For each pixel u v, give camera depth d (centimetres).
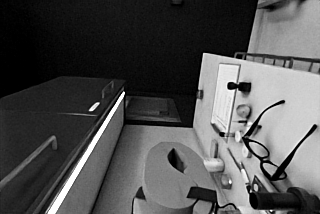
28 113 62.3
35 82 228.6
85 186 58.2
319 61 55.9
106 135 83.2
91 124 57.6
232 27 213.6
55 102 74.4
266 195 34.9
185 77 231.1
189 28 212.9
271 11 197.0
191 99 218.3
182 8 206.0
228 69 79.7
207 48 220.5
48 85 99.0
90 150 56.6
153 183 15.7
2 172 35.2
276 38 186.5
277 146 47.4
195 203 14.3
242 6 206.8
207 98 108.1
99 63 223.1
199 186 15.7
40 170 36.5
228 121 76.7
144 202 15.2
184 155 20.4
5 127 52.0
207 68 111.4
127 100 190.6
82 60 221.5
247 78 64.1
